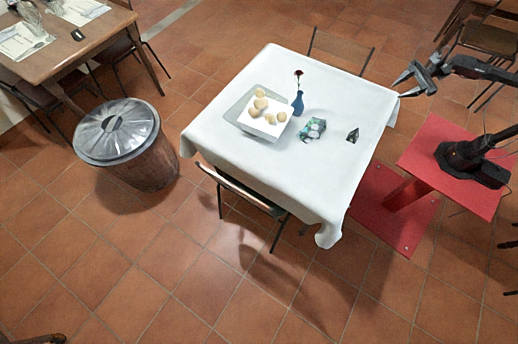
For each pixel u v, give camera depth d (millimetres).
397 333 1350
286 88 1247
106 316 1396
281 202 1077
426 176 1087
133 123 1340
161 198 1749
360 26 2760
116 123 1339
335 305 1417
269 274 1500
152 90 2279
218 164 1165
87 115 1395
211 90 2276
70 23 1540
